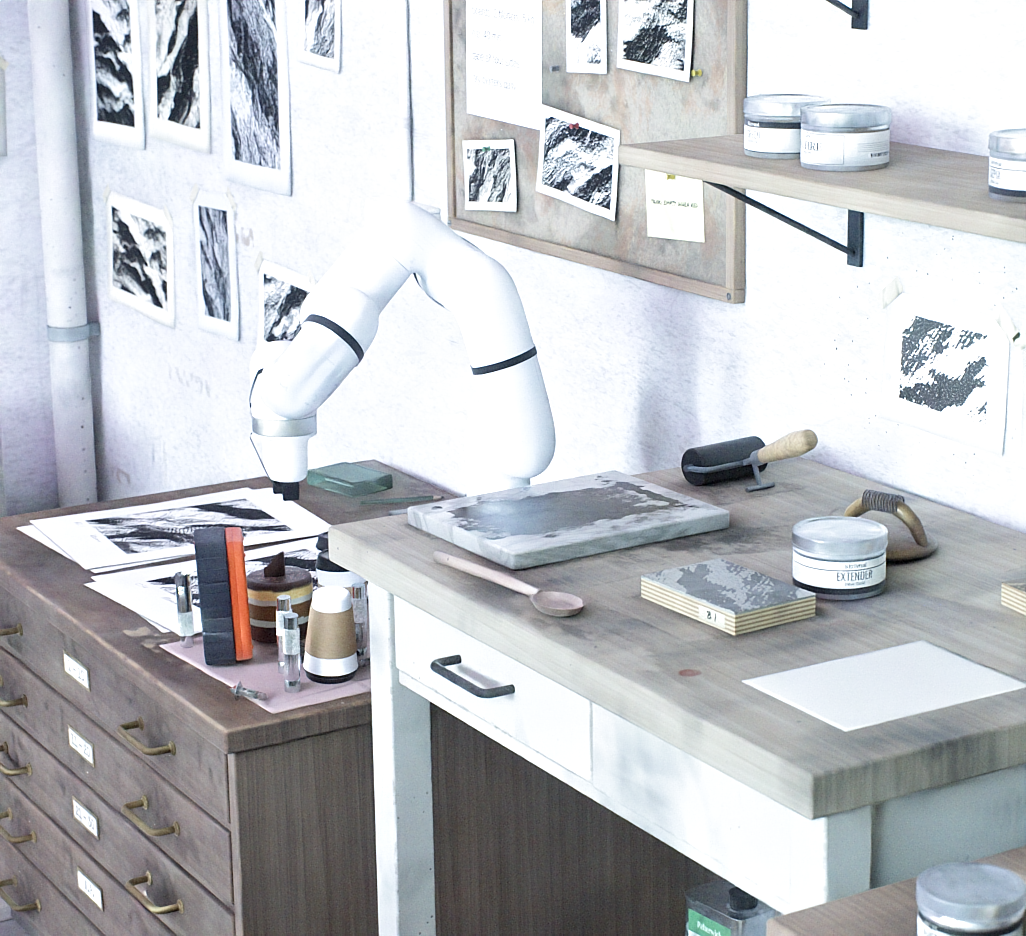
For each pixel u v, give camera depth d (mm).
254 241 4340
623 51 3207
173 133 4573
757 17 2978
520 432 2920
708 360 3169
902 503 2570
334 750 2876
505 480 3034
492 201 3553
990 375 2697
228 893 2877
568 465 3510
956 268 2725
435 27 3670
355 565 2668
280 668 2962
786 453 2774
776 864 2117
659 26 3128
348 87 3944
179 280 4662
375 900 2949
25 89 4957
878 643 2302
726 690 2183
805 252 2960
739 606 2343
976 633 2327
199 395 4654
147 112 4684
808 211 2944
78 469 5071
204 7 4383
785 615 2361
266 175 4241
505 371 2894
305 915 2902
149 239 4758
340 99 3974
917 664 2243
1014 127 2613
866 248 2858
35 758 3440
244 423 4489
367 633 3113
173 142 4578
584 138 3319
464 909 3019
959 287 2726
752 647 2296
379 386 3994
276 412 2883
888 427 2868
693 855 2240
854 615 2385
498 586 2491
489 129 3545
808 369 2987
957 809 2134
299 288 4199
